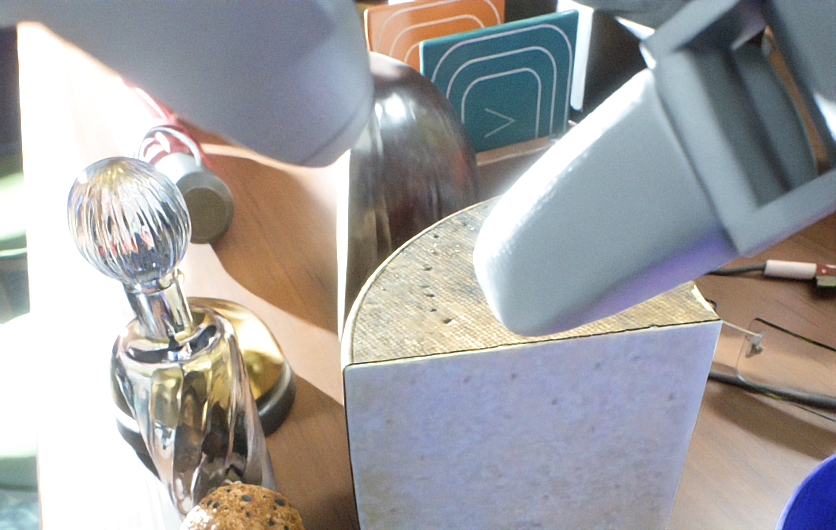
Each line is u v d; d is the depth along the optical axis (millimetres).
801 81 75
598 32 436
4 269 1226
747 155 80
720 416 310
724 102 80
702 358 196
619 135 81
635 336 189
